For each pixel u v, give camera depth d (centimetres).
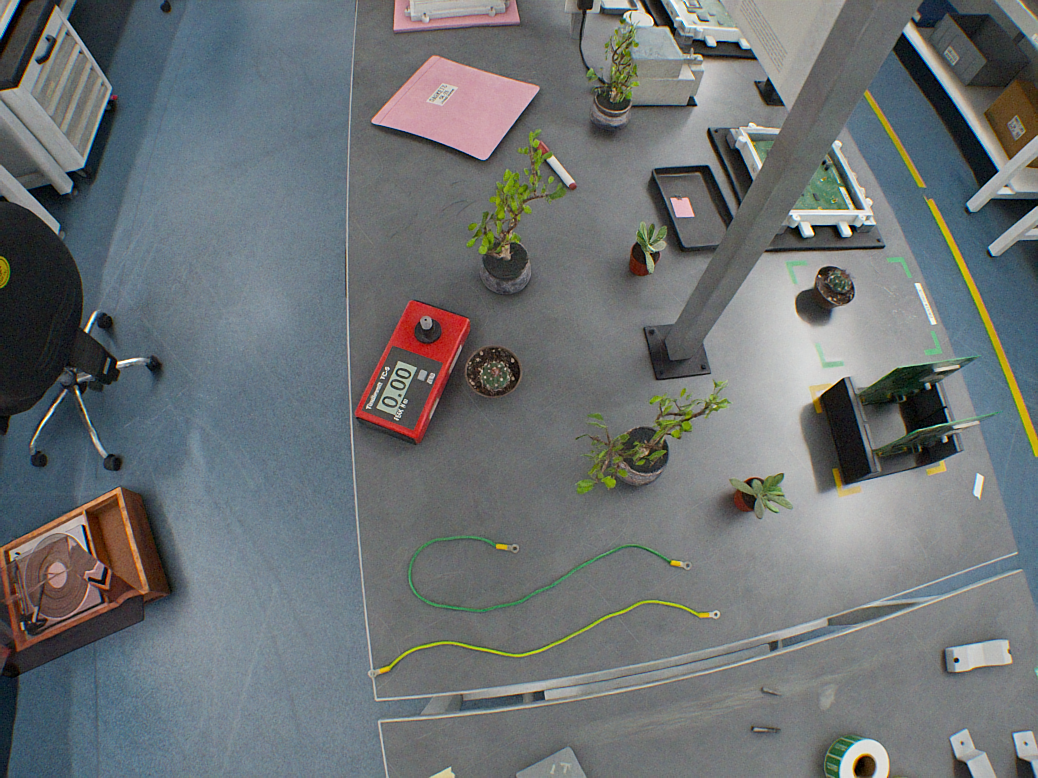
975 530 89.0
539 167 114.7
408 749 76.3
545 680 81.0
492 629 83.4
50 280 123.7
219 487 174.0
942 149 243.3
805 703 78.9
